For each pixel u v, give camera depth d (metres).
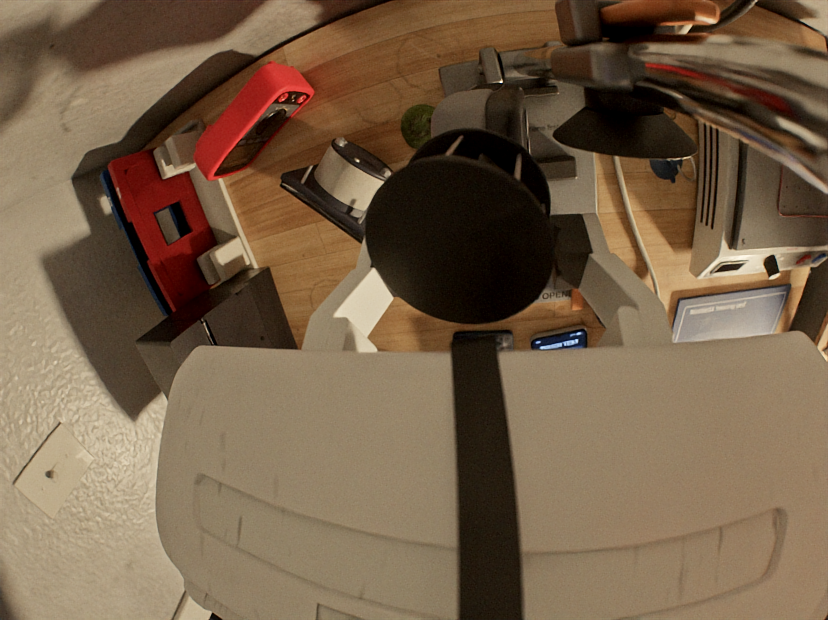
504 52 0.161
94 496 0.229
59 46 0.057
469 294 0.080
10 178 0.116
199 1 0.107
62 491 0.184
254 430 0.067
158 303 0.308
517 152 0.074
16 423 0.151
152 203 0.271
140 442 0.328
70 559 0.153
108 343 0.306
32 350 0.191
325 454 0.059
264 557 0.053
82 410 0.249
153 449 0.347
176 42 0.140
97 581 0.173
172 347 0.210
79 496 0.207
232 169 0.283
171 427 0.075
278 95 0.209
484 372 0.057
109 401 0.294
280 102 0.226
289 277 0.392
